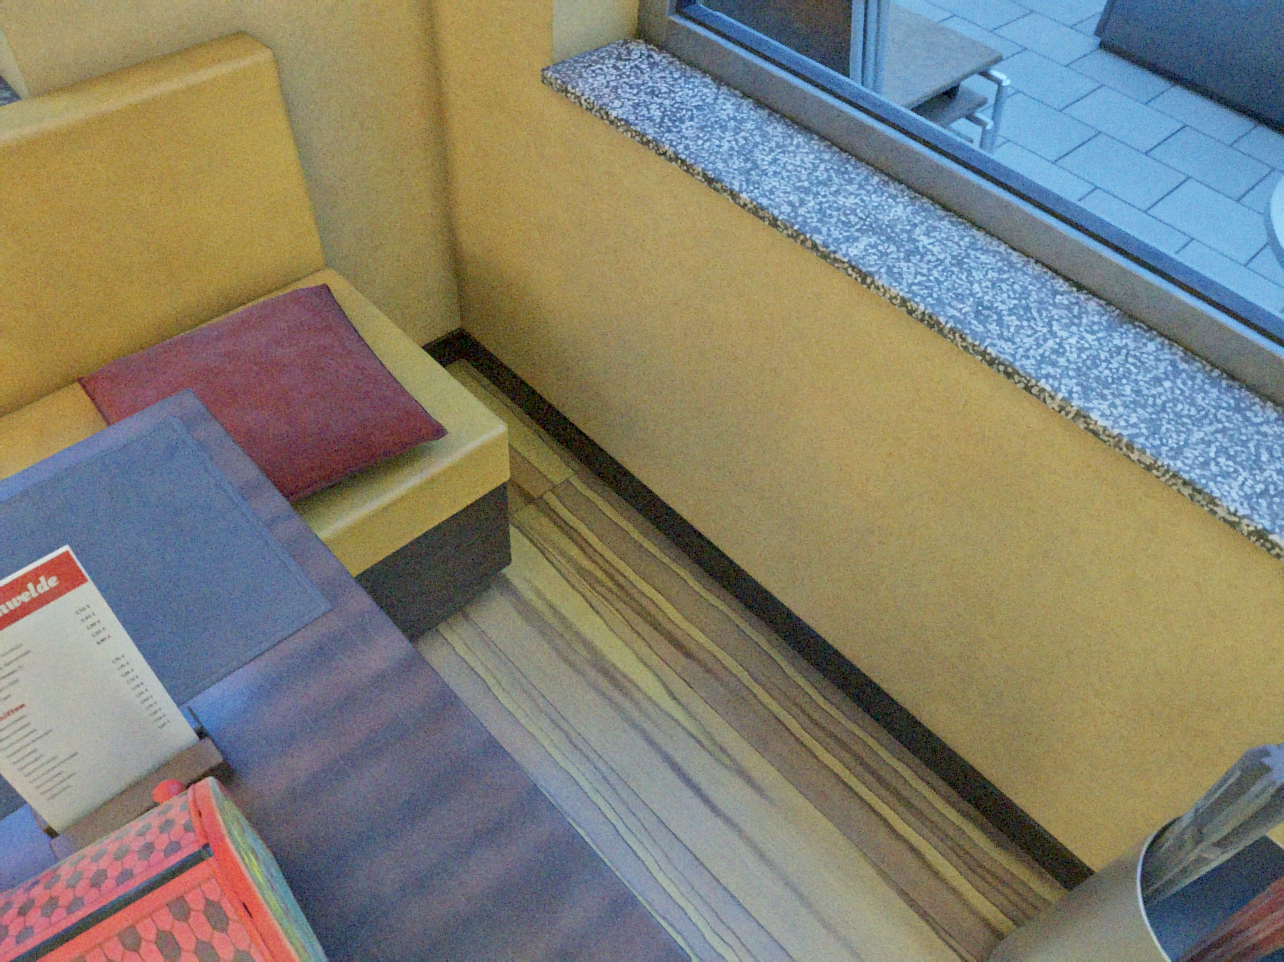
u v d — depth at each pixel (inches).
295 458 44.96
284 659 29.23
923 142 45.58
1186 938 45.92
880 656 57.84
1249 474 35.70
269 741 27.52
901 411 46.07
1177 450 36.25
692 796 57.54
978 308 40.88
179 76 46.76
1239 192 106.57
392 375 50.55
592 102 49.85
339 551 47.14
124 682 23.93
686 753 59.28
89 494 32.64
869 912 53.81
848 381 47.75
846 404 48.72
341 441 45.89
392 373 53.09
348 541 47.21
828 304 46.04
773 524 59.17
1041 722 49.91
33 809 24.58
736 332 52.32
